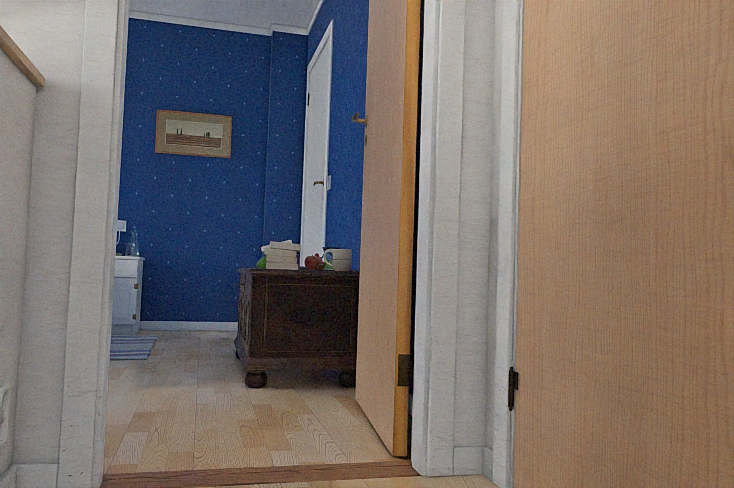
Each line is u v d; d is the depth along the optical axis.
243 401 2.384
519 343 1.473
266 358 2.656
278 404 2.351
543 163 1.406
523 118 1.505
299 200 5.136
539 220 1.411
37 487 1.344
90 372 1.379
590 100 1.243
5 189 1.206
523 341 1.455
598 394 1.174
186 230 5.016
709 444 0.917
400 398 1.705
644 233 1.072
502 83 1.589
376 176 2.162
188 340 4.303
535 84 1.457
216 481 1.470
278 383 2.786
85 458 1.369
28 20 1.390
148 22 5.012
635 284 1.089
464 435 1.607
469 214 1.637
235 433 1.918
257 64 5.217
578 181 1.270
